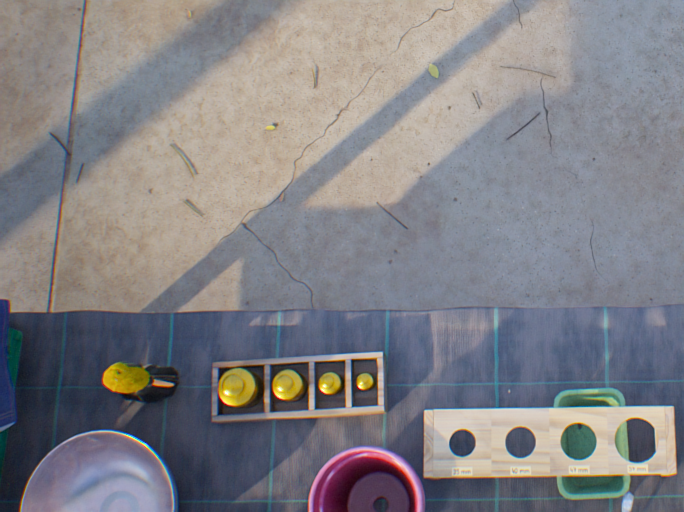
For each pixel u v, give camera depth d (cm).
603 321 166.3
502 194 253.0
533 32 265.0
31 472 160.1
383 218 251.4
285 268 248.0
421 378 164.1
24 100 260.5
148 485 159.3
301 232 250.5
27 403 163.1
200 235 250.4
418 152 256.1
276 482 159.6
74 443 154.9
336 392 160.6
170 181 254.3
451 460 150.4
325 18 266.5
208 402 163.1
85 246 249.7
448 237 250.0
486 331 166.1
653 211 251.6
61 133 258.0
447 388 163.6
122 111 259.6
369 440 161.3
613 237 249.8
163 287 246.8
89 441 156.3
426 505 158.5
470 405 162.8
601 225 250.6
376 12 266.9
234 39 265.0
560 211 251.7
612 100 259.7
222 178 254.5
